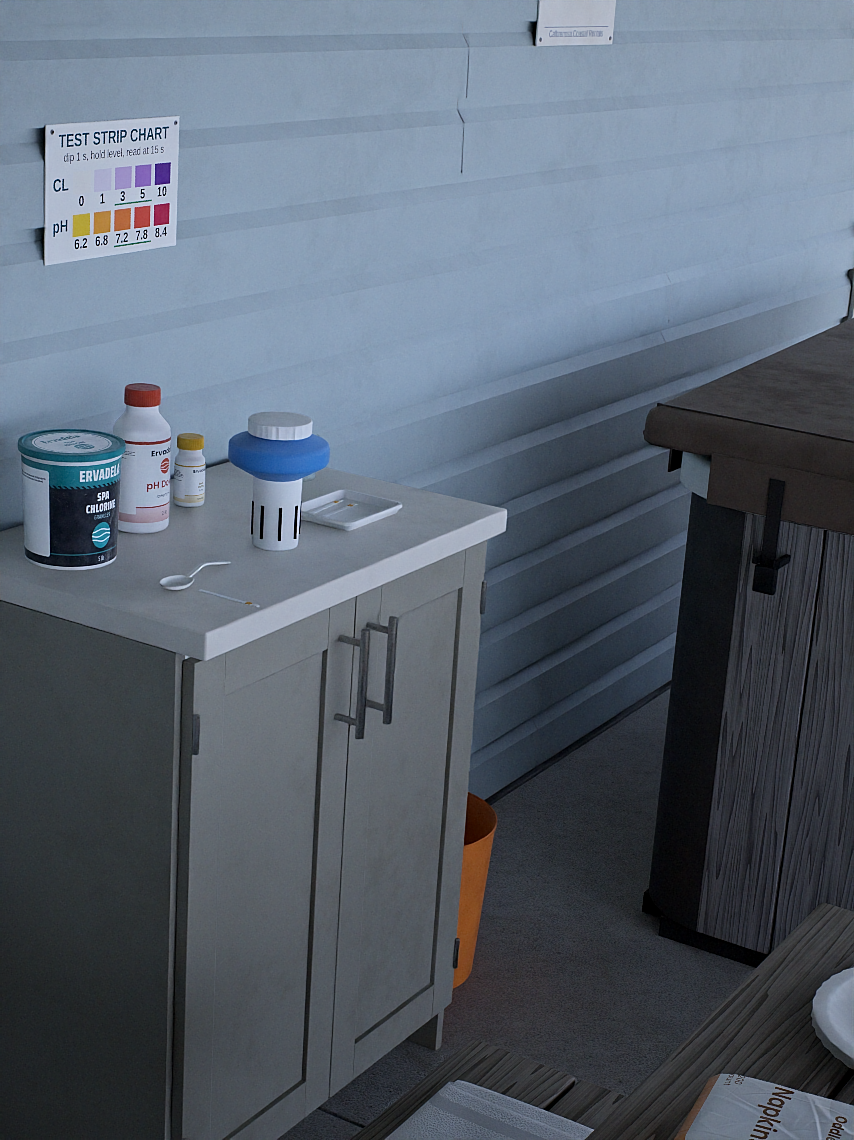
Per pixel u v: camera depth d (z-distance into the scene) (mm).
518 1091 2235
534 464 3882
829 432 3171
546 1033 3203
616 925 3572
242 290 2975
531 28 3541
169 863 2393
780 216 4700
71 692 2414
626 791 4139
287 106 2943
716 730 3370
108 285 2686
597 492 4158
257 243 2955
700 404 3301
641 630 4517
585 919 3586
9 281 2521
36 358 2596
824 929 1990
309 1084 2765
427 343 3447
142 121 2667
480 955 3436
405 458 3456
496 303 3613
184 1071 2481
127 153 2654
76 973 2527
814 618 3235
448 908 3018
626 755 4322
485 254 3564
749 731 3335
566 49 3634
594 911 3618
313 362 3175
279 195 2974
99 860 2456
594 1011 3279
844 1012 1805
